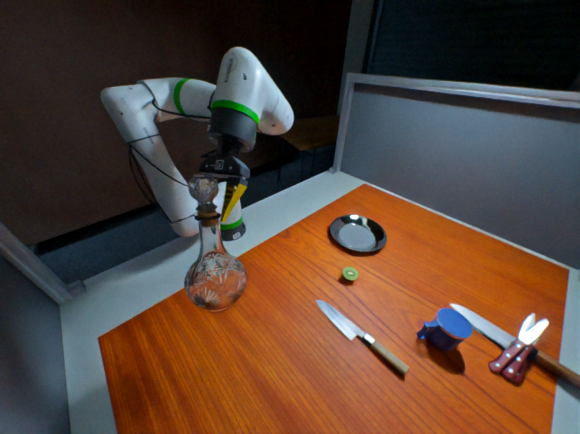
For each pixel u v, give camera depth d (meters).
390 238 1.047
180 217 0.780
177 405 0.555
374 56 3.284
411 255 0.962
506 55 2.344
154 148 0.700
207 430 0.519
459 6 2.452
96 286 0.828
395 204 1.275
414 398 0.569
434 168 1.146
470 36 2.483
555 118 0.790
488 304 0.780
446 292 0.817
